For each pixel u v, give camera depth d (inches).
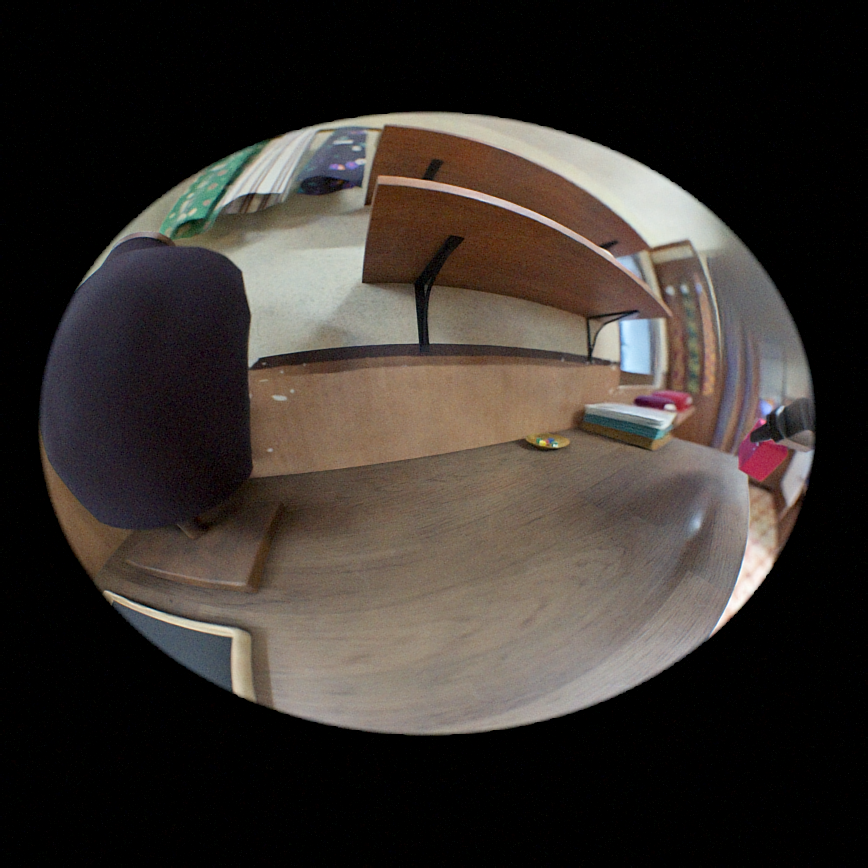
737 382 12.92
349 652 2.14
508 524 7.59
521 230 4.96
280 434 12.21
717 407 19.75
